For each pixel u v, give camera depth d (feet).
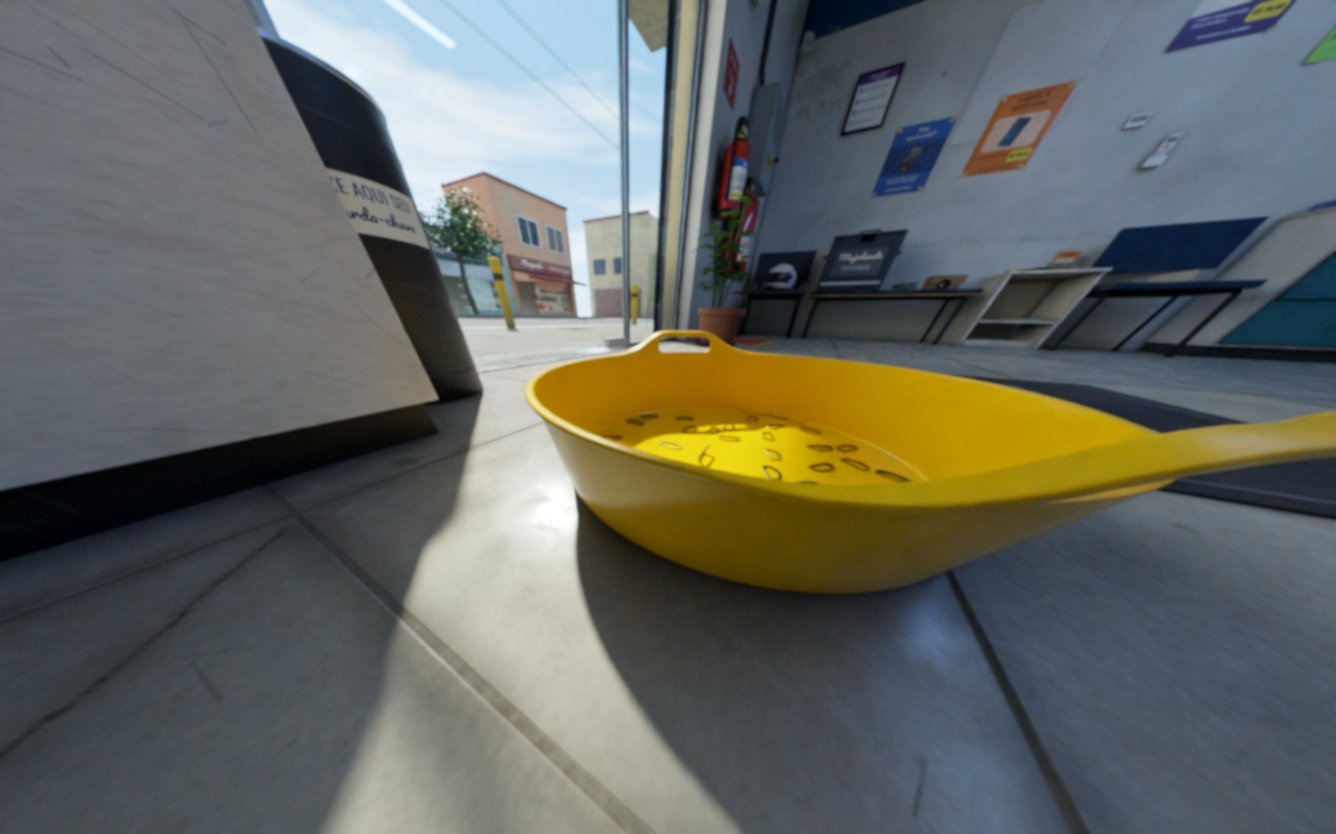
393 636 0.456
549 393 0.853
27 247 0.436
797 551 0.399
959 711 0.382
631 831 0.289
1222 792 0.320
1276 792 0.321
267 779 0.315
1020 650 0.455
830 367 1.279
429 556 0.607
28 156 0.418
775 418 1.466
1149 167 4.983
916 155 6.061
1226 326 4.857
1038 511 0.290
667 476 0.373
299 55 0.888
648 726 0.362
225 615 0.482
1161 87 4.604
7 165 0.410
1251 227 4.661
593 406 1.204
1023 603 0.532
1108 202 5.343
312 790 0.308
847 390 1.245
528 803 0.303
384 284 1.242
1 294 0.432
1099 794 0.317
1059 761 0.340
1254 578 0.596
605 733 0.355
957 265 6.623
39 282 0.450
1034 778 0.327
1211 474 0.991
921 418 0.996
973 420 0.838
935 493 0.247
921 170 6.135
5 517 0.560
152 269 0.521
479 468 0.954
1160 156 4.853
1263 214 4.763
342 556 0.604
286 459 0.862
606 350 4.169
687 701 0.386
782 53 5.425
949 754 0.344
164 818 0.290
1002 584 0.570
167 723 0.356
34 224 0.435
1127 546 0.675
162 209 0.510
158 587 0.527
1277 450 0.177
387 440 1.071
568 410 1.009
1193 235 4.931
